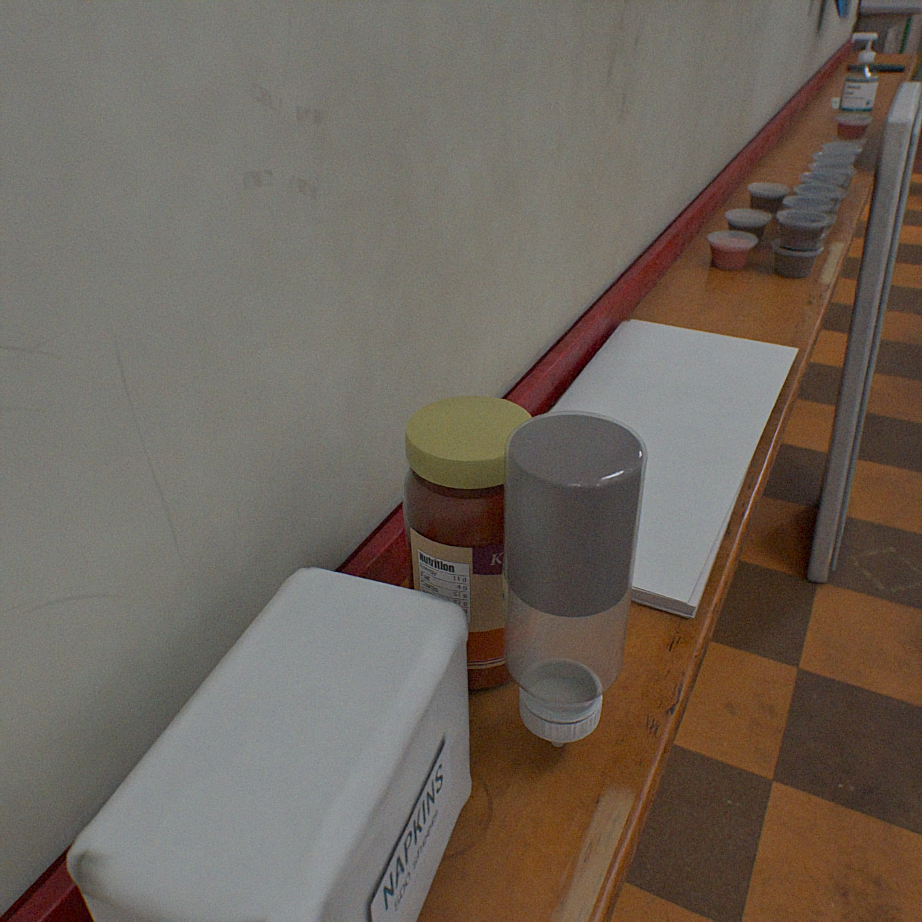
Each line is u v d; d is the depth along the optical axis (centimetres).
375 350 50.9
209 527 40.7
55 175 28.9
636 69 83.7
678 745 159.6
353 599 37.2
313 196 42.0
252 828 27.8
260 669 33.7
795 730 162.0
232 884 26.2
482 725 47.8
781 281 105.4
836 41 245.5
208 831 27.7
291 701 32.3
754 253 114.4
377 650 34.5
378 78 44.7
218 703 32.3
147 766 30.0
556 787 44.3
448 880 40.1
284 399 43.8
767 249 115.7
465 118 54.3
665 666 51.4
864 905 133.1
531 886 39.8
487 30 54.2
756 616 188.7
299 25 38.2
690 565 57.5
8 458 29.9
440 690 35.3
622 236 93.0
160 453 36.6
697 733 161.8
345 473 51.1
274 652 34.5
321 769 29.7
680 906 133.5
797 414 265.1
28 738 33.6
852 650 179.4
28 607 32.1
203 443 38.9
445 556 44.1
